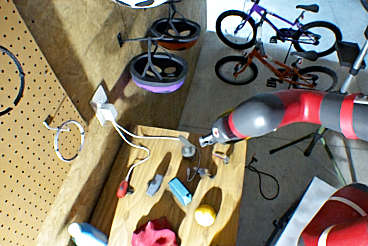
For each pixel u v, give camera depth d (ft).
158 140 3.575
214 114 7.384
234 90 7.934
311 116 1.870
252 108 1.758
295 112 1.860
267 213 5.455
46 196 2.055
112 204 3.019
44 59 1.860
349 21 10.105
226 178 3.127
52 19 1.958
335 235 1.404
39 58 1.806
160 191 3.087
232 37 9.773
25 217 1.816
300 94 1.902
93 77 2.707
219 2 11.721
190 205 2.945
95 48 2.662
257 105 1.735
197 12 7.797
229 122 2.041
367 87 7.586
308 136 5.500
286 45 9.225
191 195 2.853
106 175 3.282
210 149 3.414
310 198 3.142
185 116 7.424
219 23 8.683
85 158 2.744
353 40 9.216
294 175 5.968
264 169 6.148
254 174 6.089
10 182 1.653
